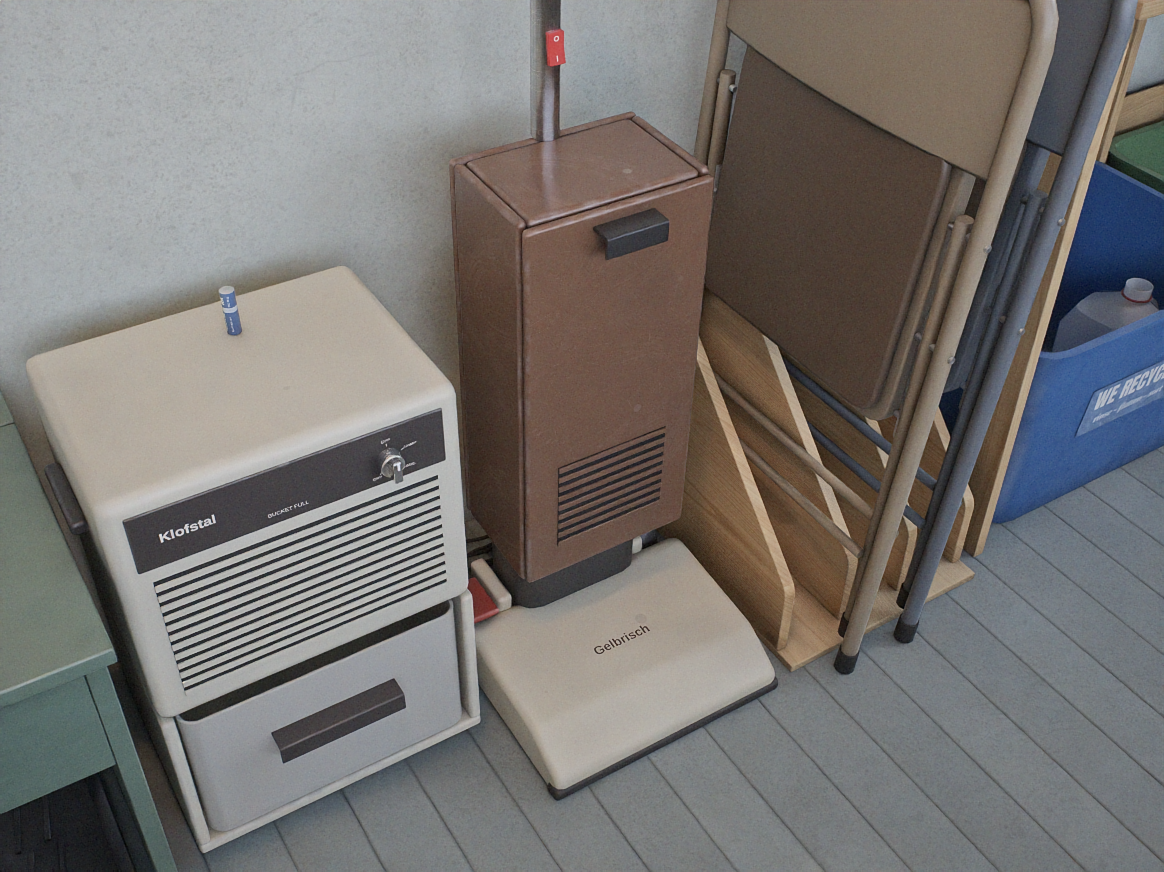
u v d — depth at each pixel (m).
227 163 1.349
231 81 1.302
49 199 1.269
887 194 1.334
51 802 1.480
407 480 1.236
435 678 1.430
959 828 1.473
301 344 1.251
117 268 1.348
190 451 1.125
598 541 1.507
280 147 1.371
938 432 1.716
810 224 1.442
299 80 1.340
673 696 1.548
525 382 1.294
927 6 1.214
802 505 1.614
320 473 1.169
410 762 1.533
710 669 1.575
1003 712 1.602
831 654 1.670
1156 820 1.483
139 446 1.130
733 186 1.537
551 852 1.442
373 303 1.308
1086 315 1.895
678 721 1.540
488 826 1.467
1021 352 1.599
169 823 1.465
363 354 1.239
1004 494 1.815
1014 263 1.359
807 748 1.555
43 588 1.104
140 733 1.561
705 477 1.668
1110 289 2.061
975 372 1.452
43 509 1.180
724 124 1.543
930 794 1.507
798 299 1.492
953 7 1.192
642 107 1.604
